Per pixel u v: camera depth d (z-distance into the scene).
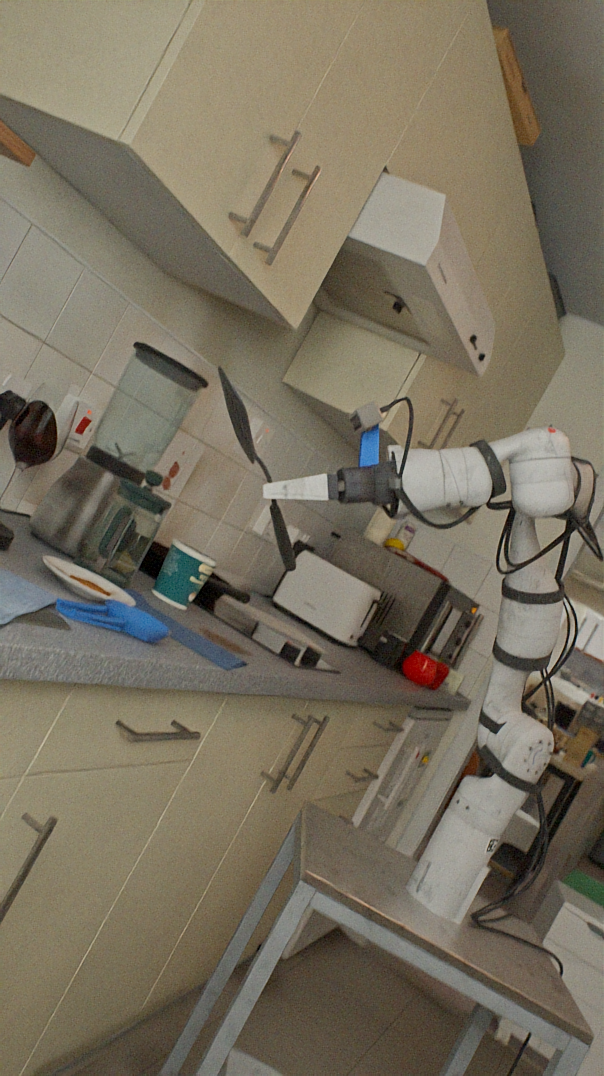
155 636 1.286
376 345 2.384
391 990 3.074
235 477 2.494
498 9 2.032
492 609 3.357
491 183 2.181
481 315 2.103
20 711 1.082
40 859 1.285
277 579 3.035
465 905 1.494
